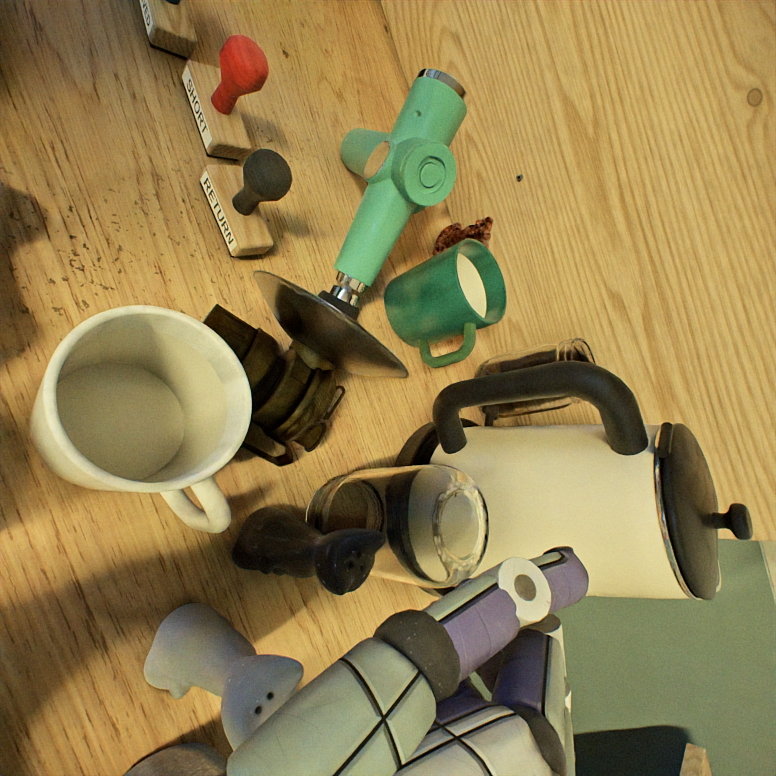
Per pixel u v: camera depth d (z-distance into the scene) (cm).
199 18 33.7
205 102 30.2
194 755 22.6
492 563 32.5
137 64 29.5
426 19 48.9
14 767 19.2
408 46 51.3
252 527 27.0
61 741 20.6
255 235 31.1
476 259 40.9
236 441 19.9
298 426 27.1
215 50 34.2
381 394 39.9
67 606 21.8
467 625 10.0
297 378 26.7
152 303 27.4
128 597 23.6
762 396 37.8
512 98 45.0
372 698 7.9
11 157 23.6
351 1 48.1
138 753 22.6
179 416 26.7
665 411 43.4
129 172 27.8
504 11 43.2
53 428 15.3
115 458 23.9
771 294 35.6
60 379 22.2
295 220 36.7
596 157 41.4
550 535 29.0
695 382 41.0
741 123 34.0
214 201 30.2
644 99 37.7
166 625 23.4
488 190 49.6
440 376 46.5
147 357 23.9
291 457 29.1
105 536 23.4
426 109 30.4
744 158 34.4
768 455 38.7
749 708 58.9
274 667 18.2
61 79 26.0
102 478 16.0
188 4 33.3
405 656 9.0
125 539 24.0
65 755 20.6
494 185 49.0
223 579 27.2
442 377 46.7
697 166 36.5
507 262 50.5
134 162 28.2
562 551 12.7
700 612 60.0
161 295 27.8
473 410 49.6
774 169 33.4
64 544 22.1
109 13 28.8
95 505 23.4
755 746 59.6
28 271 23.2
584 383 26.1
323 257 38.1
